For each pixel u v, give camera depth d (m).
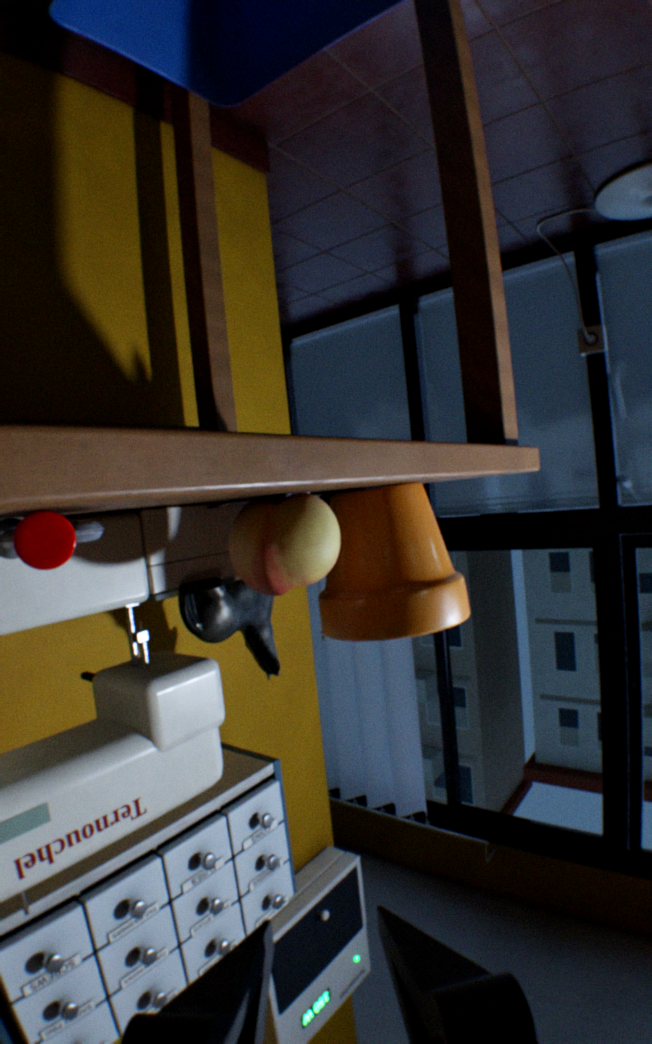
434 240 1.678
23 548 0.200
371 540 0.473
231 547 0.404
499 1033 0.102
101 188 0.807
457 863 2.226
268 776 0.839
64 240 0.759
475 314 0.584
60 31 0.727
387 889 2.251
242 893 0.737
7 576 0.351
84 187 0.784
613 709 1.807
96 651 0.779
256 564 0.384
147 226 0.876
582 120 1.095
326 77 0.929
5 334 0.691
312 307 2.192
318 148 1.152
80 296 0.779
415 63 0.909
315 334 2.412
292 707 1.106
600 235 1.662
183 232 0.845
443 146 0.581
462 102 0.562
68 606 0.384
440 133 0.581
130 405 0.843
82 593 0.394
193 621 0.637
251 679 1.020
